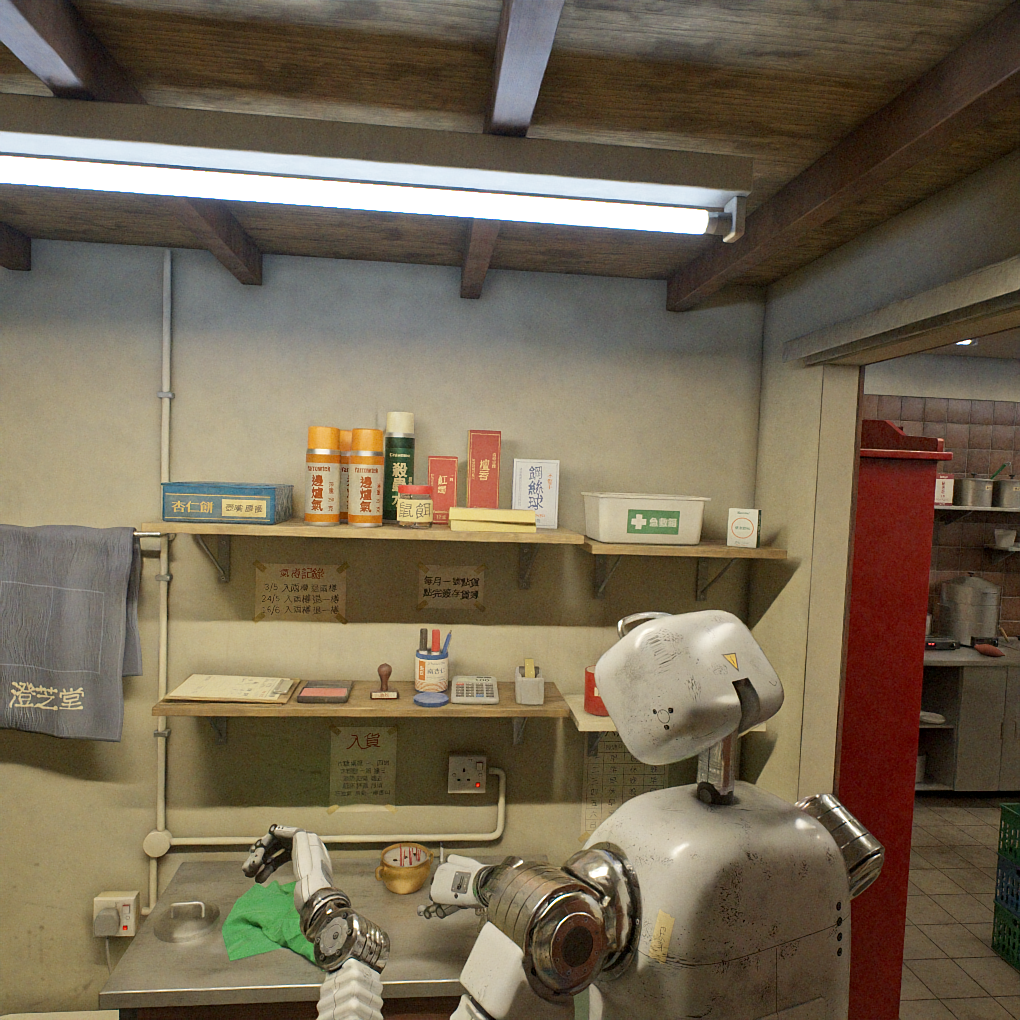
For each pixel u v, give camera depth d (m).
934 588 4.536
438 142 0.828
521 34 0.647
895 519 1.783
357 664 1.650
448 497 1.574
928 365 4.445
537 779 1.708
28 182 0.811
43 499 1.561
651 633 0.731
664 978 0.651
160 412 1.575
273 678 1.600
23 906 1.606
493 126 0.820
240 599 1.615
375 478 1.420
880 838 1.828
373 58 0.815
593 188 0.873
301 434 1.608
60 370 1.549
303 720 1.645
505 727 1.693
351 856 1.674
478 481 1.575
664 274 1.623
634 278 1.663
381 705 1.477
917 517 1.788
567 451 1.671
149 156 0.828
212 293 1.572
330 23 0.754
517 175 0.843
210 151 0.809
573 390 1.664
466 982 0.671
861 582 1.783
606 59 0.800
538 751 1.705
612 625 1.705
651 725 0.710
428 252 1.525
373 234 1.422
